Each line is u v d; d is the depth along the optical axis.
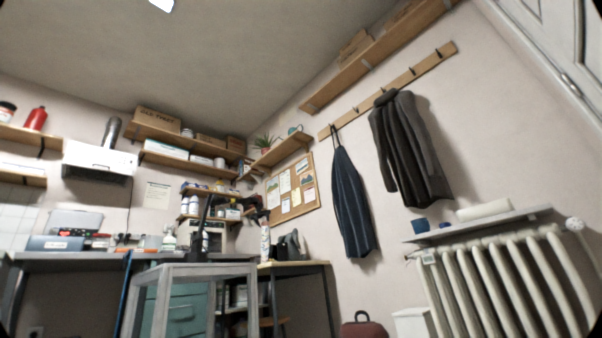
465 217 0.979
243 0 1.572
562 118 0.921
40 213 1.642
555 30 0.633
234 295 1.927
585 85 0.644
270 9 1.643
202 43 1.805
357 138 1.674
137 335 1.298
